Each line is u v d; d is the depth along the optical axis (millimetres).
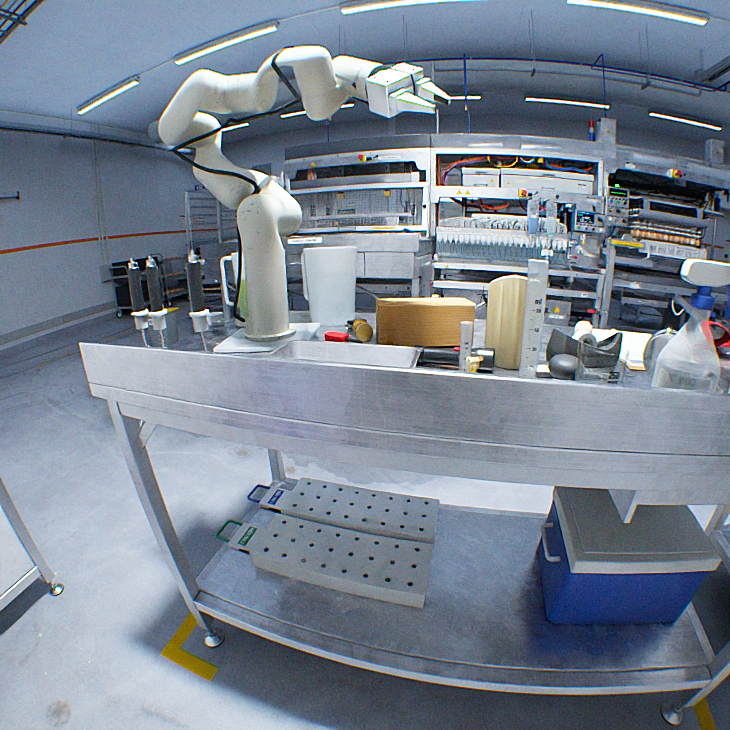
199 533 1334
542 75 3420
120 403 597
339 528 1012
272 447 516
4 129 2985
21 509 1276
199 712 676
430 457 450
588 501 799
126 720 604
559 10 2461
